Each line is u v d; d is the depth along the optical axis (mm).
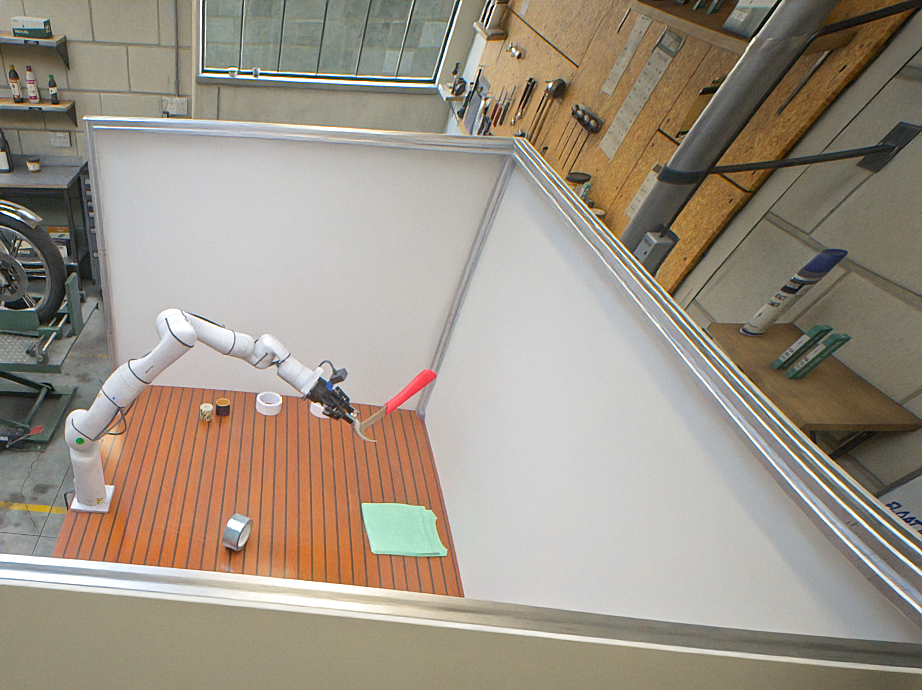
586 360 1090
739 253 1686
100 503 1877
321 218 1668
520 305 1390
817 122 1579
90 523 1847
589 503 1065
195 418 2166
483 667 526
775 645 478
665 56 2169
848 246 1416
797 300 1379
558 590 1165
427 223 1633
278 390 2251
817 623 612
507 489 1445
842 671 463
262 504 1902
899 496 1201
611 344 1010
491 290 1575
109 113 3622
